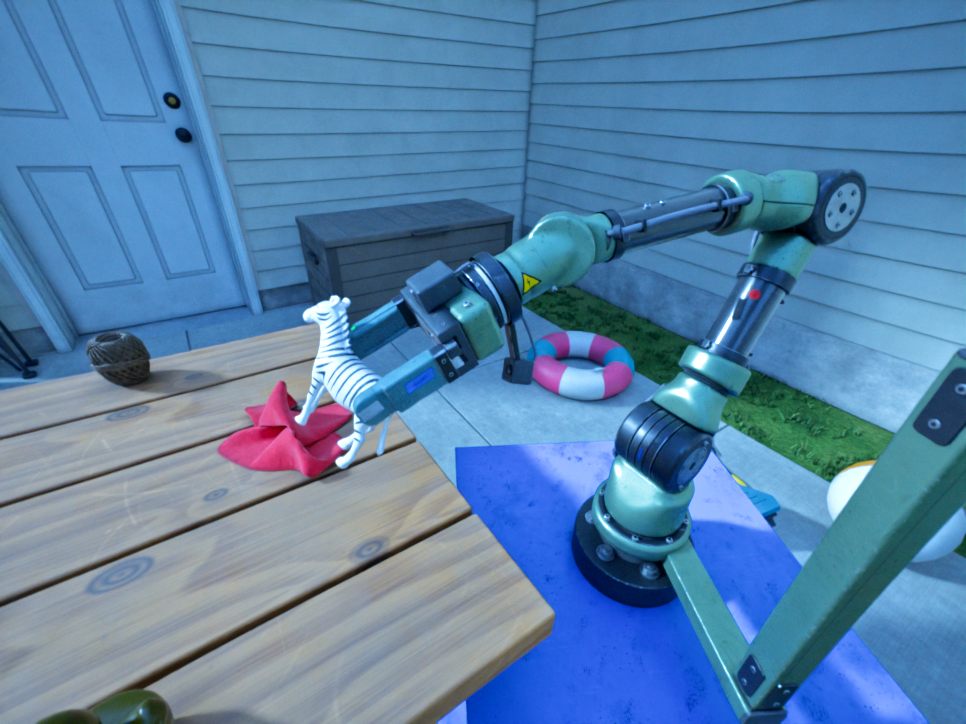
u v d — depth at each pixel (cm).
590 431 178.2
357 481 53.5
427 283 34.8
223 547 45.3
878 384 182.1
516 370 42.2
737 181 42.0
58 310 219.8
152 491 51.4
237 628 38.7
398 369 33.7
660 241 42.2
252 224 240.6
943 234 156.2
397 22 236.3
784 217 44.7
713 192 42.6
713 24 196.3
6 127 189.5
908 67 152.7
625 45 232.2
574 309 278.6
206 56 201.5
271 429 59.4
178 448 57.7
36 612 39.8
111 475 53.4
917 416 26.2
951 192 151.9
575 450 85.0
